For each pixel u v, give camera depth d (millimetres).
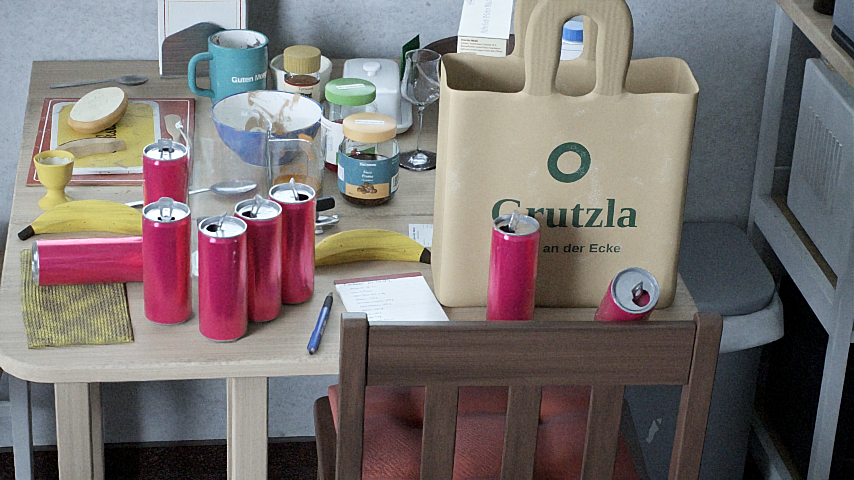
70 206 2314
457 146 2100
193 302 2182
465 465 2344
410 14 2897
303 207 2129
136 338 2103
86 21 2835
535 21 2040
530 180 2125
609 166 2127
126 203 2393
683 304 2228
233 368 2071
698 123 3042
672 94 2092
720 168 3083
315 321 2155
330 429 2490
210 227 2089
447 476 2115
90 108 2588
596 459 2118
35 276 2162
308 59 2609
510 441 2095
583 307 2209
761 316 2861
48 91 2723
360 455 2081
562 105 2087
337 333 2133
